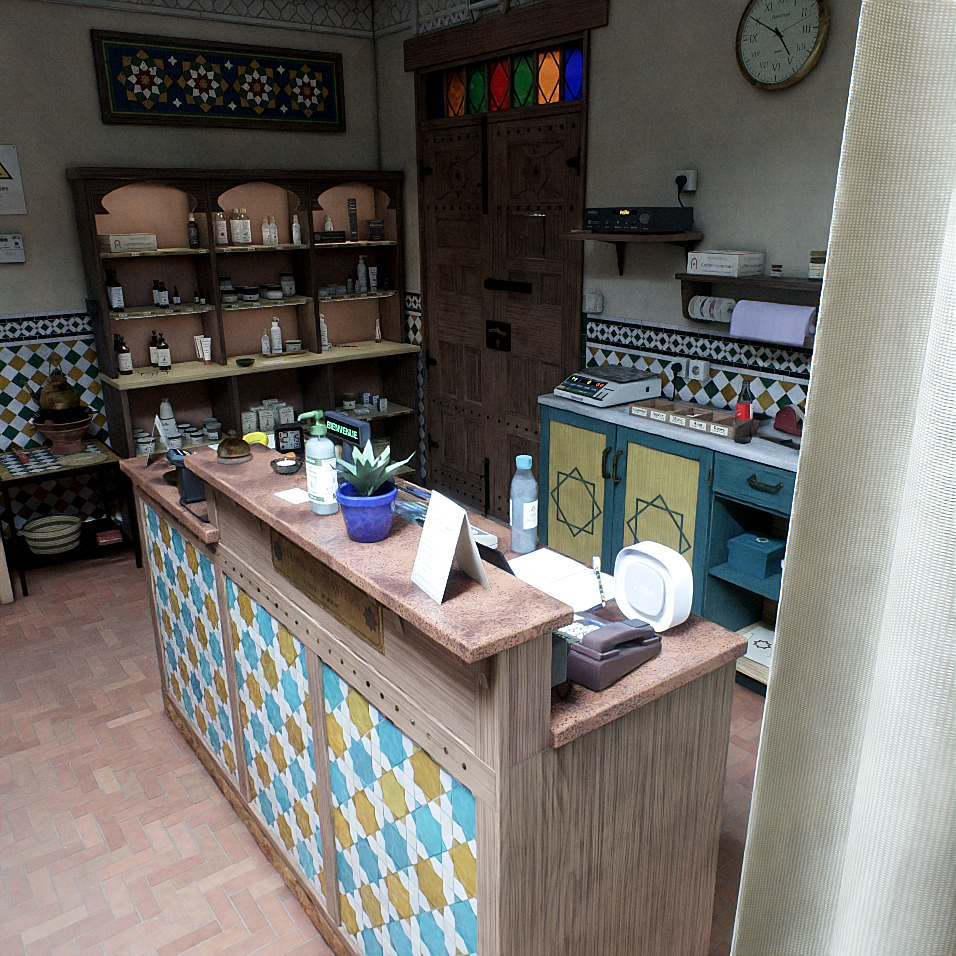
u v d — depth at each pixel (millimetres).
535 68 3833
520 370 4298
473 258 4422
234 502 1812
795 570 704
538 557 1898
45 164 3957
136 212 4228
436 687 1363
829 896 837
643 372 3511
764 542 3014
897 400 690
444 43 4246
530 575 1807
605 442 3331
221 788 2548
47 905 2154
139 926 2088
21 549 4077
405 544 1476
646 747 1463
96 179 3874
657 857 1573
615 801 1447
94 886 2211
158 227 4307
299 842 2088
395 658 1461
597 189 3633
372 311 5157
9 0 3723
